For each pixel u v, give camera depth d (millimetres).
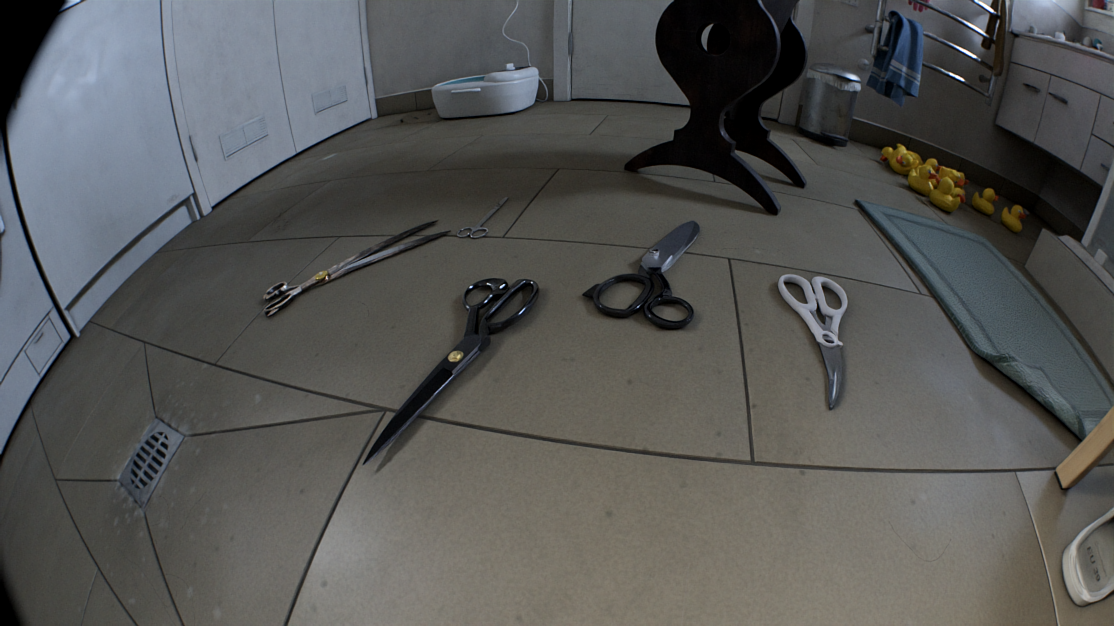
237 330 379
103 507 161
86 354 312
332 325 390
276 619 171
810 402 339
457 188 676
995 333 430
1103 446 198
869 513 259
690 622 210
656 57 1265
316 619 180
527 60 1306
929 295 494
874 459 295
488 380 344
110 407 252
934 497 264
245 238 584
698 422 321
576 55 1287
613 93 1385
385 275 462
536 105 1344
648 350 379
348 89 1225
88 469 178
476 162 792
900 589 213
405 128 1165
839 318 418
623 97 1393
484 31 1219
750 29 462
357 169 830
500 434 304
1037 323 468
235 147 785
